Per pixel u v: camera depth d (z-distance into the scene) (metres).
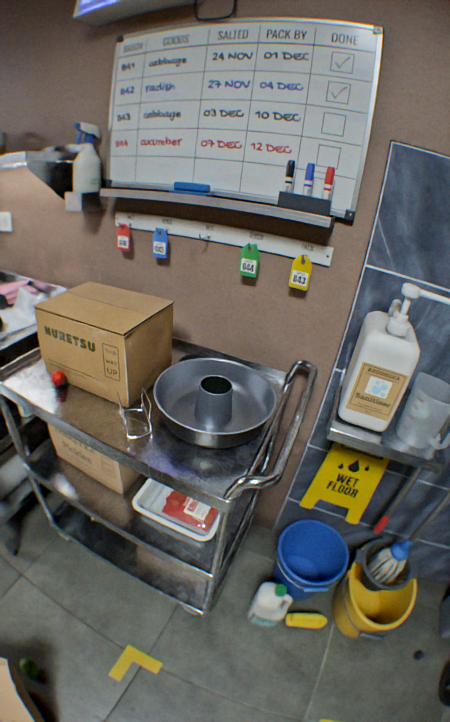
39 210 1.098
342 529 1.177
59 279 1.209
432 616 0.976
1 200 1.163
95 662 0.786
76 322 0.688
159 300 0.821
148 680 0.767
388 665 0.818
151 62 0.688
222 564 0.744
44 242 1.158
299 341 0.922
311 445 1.055
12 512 1.068
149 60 0.687
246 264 0.835
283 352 0.958
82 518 1.150
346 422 0.731
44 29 0.724
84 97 0.821
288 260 0.832
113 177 0.900
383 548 1.084
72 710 0.599
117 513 0.855
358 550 1.025
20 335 0.920
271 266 0.858
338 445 0.980
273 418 0.779
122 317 0.713
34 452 0.965
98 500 0.881
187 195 0.760
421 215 0.641
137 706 0.673
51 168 0.839
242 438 0.653
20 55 0.805
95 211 1.001
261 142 0.704
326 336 0.882
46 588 0.984
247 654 0.890
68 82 0.811
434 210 0.622
